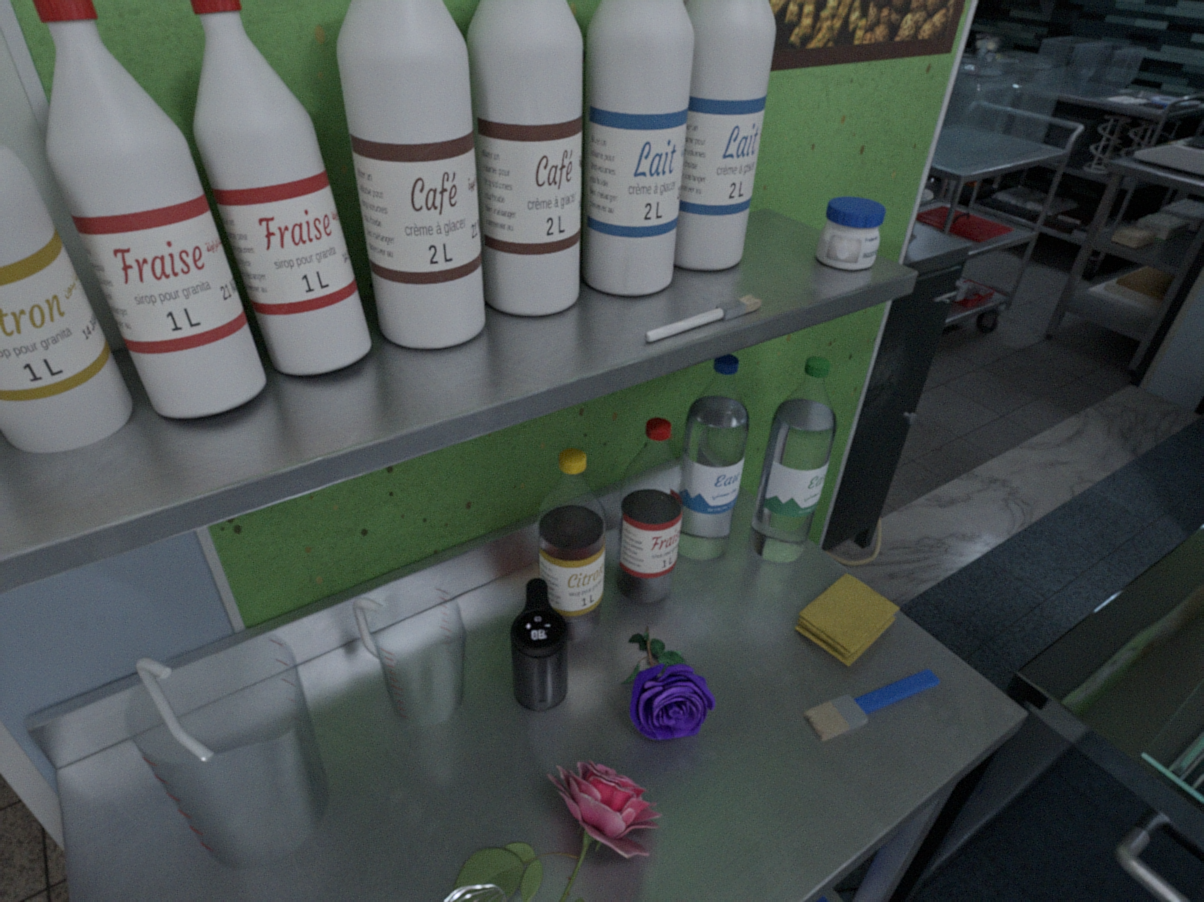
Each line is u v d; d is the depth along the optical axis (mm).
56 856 1625
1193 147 3131
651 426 953
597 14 688
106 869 779
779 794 871
